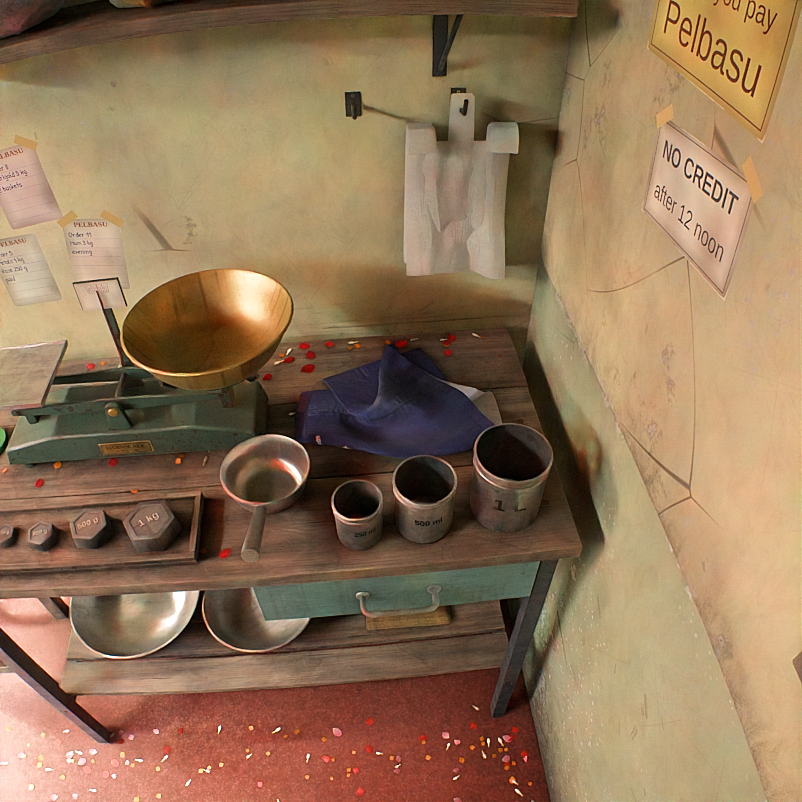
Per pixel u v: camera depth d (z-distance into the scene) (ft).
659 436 2.475
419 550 2.992
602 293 2.944
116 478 3.279
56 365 3.116
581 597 3.565
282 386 3.780
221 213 3.457
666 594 2.480
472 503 3.096
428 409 3.503
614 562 3.035
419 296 4.021
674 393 2.323
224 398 3.204
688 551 2.283
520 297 4.110
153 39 2.736
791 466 1.650
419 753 4.705
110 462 3.344
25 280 3.562
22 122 2.899
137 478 3.281
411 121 3.211
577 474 3.513
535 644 4.695
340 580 2.973
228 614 4.600
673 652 2.427
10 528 2.939
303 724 4.855
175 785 4.462
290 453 3.285
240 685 4.252
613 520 3.021
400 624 4.551
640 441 2.658
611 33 2.476
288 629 4.545
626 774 2.939
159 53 2.790
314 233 3.621
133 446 3.256
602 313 2.967
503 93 3.147
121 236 3.461
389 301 4.024
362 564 2.936
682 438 2.285
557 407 3.792
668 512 2.434
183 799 4.390
